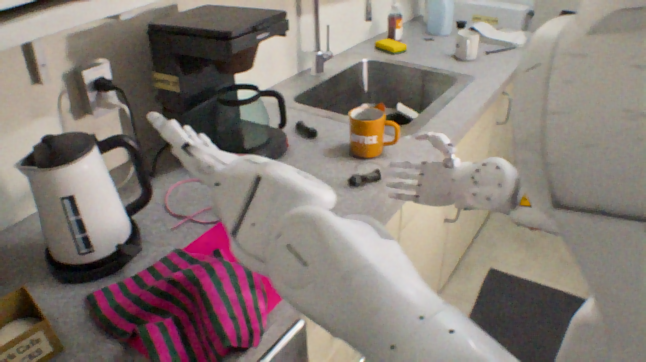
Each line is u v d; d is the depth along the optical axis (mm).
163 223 904
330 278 359
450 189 749
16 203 909
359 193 970
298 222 386
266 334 674
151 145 1179
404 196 863
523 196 618
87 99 957
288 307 712
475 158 1600
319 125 1247
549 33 177
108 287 737
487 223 2305
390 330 330
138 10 1031
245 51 946
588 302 399
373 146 1072
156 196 987
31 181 701
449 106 1327
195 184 1022
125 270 790
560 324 1719
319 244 369
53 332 616
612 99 146
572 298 1828
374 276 349
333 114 1297
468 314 1813
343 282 353
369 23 1912
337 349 1034
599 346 375
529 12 2316
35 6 533
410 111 1566
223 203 479
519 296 1866
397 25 1816
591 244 167
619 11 148
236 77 1367
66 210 712
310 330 888
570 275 1951
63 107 947
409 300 340
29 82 867
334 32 1720
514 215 618
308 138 1186
